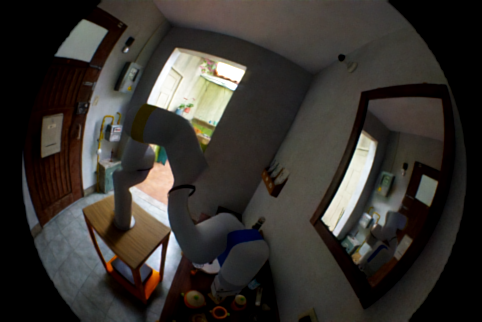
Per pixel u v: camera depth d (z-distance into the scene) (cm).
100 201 47.7
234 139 147.8
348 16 26.2
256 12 61.8
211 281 47.4
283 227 76.0
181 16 75.6
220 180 160.2
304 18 50.9
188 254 19.8
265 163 156.0
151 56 111.2
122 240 41.1
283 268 55.9
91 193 104.4
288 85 131.8
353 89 54.7
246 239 23.6
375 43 29.6
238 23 84.0
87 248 53.0
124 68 82.5
